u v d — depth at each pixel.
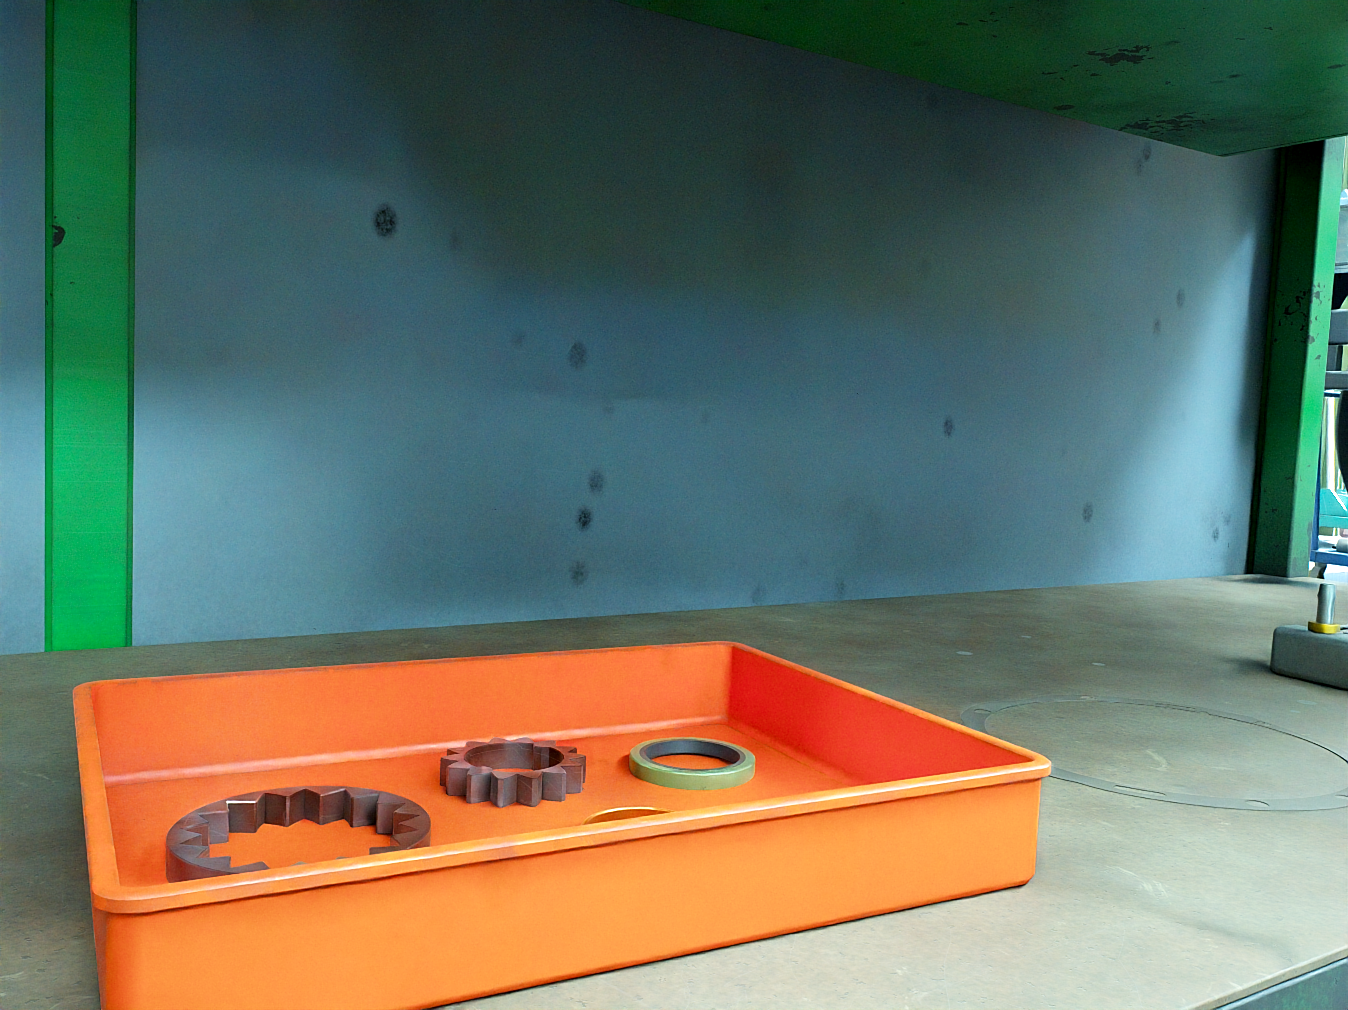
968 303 1.126
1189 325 1.311
